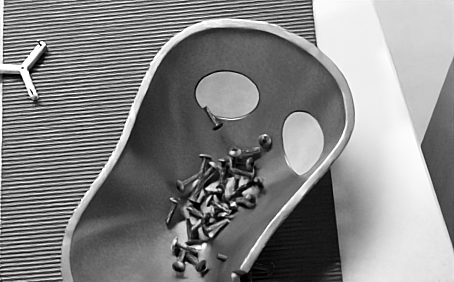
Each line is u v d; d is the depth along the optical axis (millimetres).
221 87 789
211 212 775
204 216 772
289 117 778
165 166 783
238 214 776
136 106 756
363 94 826
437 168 1209
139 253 762
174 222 785
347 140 733
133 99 834
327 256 776
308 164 760
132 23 859
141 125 760
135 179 763
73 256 722
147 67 844
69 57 852
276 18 851
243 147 795
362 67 834
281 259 778
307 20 848
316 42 841
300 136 774
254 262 779
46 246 795
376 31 845
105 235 750
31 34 862
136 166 761
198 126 797
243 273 714
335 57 839
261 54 774
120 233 760
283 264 776
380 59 836
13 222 804
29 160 822
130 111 755
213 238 777
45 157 822
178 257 761
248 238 738
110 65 847
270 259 779
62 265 716
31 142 827
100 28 860
